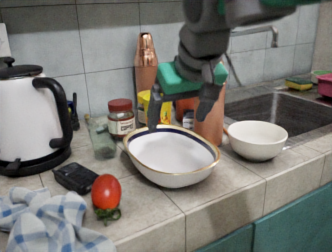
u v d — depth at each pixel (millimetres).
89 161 727
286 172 658
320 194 766
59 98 629
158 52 1065
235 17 300
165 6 1025
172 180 560
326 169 749
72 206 484
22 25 823
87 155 757
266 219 668
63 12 866
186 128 746
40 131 672
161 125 774
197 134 712
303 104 1138
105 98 1016
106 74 991
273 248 743
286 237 760
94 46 943
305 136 817
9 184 642
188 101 921
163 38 1059
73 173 626
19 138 653
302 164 685
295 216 733
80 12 890
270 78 1413
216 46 415
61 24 874
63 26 878
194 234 562
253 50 1301
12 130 646
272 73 1409
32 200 514
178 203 563
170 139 766
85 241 469
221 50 422
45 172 685
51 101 706
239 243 642
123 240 479
